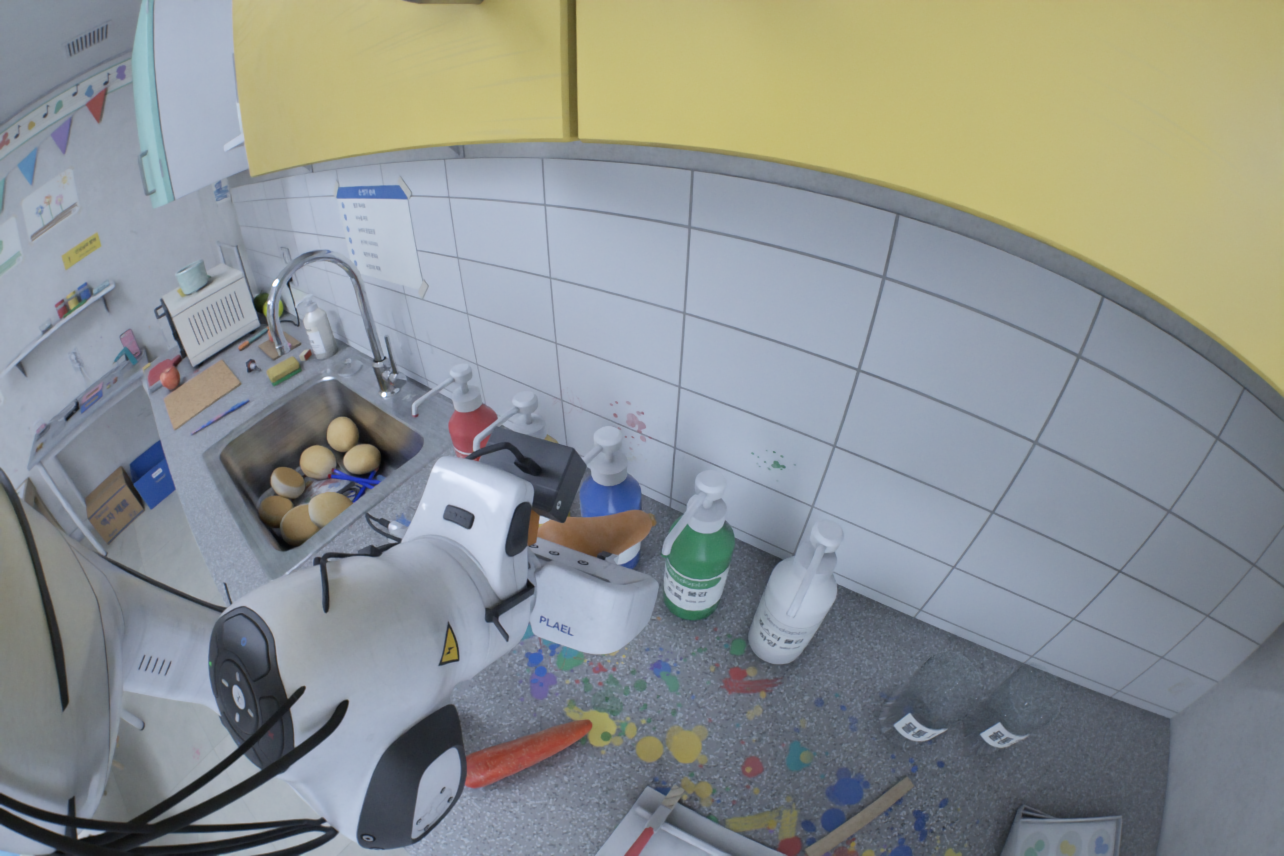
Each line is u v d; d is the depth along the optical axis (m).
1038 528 0.400
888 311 0.397
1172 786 0.243
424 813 0.184
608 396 0.677
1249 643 0.206
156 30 0.365
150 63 0.408
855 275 0.397
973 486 0.430
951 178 0.075
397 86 0.139
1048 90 0.051
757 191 0.404
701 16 0.081
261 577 0.591
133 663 0.116
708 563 0.503
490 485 0.264
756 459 0.588
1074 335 0.295
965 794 0.371
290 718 0.123
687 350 0.556
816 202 0.379
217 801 0.076
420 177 0.639
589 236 0.540
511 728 0.471
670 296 0.527
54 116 0.587
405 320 0.893
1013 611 0.466
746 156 0.099
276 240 1.133
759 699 0.502
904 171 0.080
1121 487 0.316
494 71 0.116
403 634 0.181
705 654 0.550
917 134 0.074
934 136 0.072
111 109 0.911
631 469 0.739
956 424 0.411
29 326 0.936
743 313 0.488
